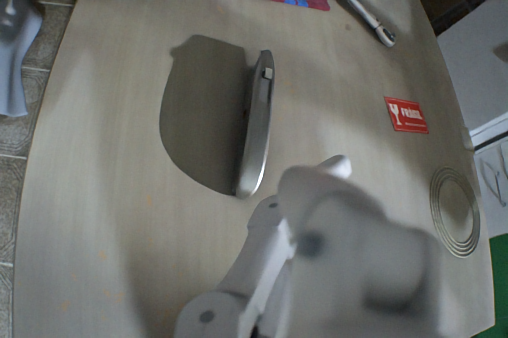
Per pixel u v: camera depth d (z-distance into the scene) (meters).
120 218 0.243
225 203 0.285
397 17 0.539
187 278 0.251
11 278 0.780
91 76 0.266
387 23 0.511
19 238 0.203
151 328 0.226
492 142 1.520
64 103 0.249
